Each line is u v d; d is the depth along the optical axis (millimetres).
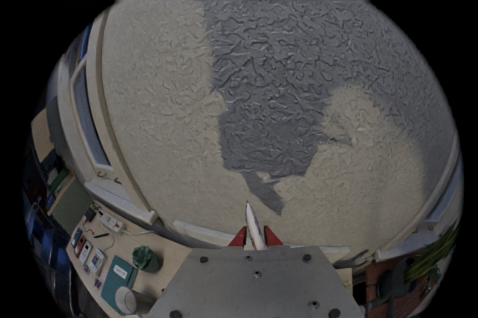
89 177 463
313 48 79
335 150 149
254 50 97
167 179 259
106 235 396
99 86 116
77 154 350
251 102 138
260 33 81
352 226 237
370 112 101
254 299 56
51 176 398
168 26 72
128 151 231
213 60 110
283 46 87
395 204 167
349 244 289
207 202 277
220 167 210
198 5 52
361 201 189
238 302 54
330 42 67
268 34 80
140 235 437
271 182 208
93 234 376
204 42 94
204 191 256
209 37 89
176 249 417
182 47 98
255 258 93
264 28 76
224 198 256
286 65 102
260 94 130
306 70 99
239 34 85
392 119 90
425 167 89
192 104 150
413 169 109
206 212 304
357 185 172
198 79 127
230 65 112
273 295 57
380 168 140
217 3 52
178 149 203
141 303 195
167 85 134
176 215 355
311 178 187
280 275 72
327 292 50
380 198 172
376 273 278
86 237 353
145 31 69
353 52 63
